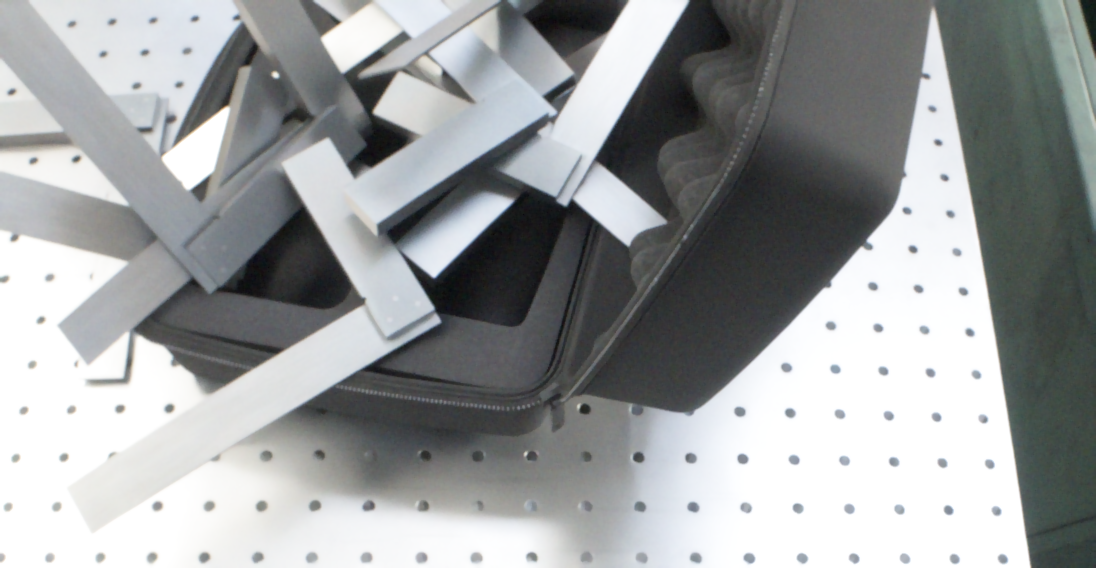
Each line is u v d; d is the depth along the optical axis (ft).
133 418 1.882
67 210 1.599
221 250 1.745
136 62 2.115
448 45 1.819
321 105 1.811
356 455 1.922
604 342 1.546
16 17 1.466
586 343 1.786
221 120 1.838
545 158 1.816
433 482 1.928
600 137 1.843
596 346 1.708
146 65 2.116
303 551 1.856
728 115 1.471
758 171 1.234
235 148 1.766
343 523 1.882
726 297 1.431
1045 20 2.443
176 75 2.117
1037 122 2.650
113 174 1.621
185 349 1.728
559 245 1.865
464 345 1.788
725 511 1.989
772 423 2.056
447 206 1.812
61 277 1.944
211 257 1.738
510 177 1.814
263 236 1.781
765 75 1.199
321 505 1.902
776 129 1.219
